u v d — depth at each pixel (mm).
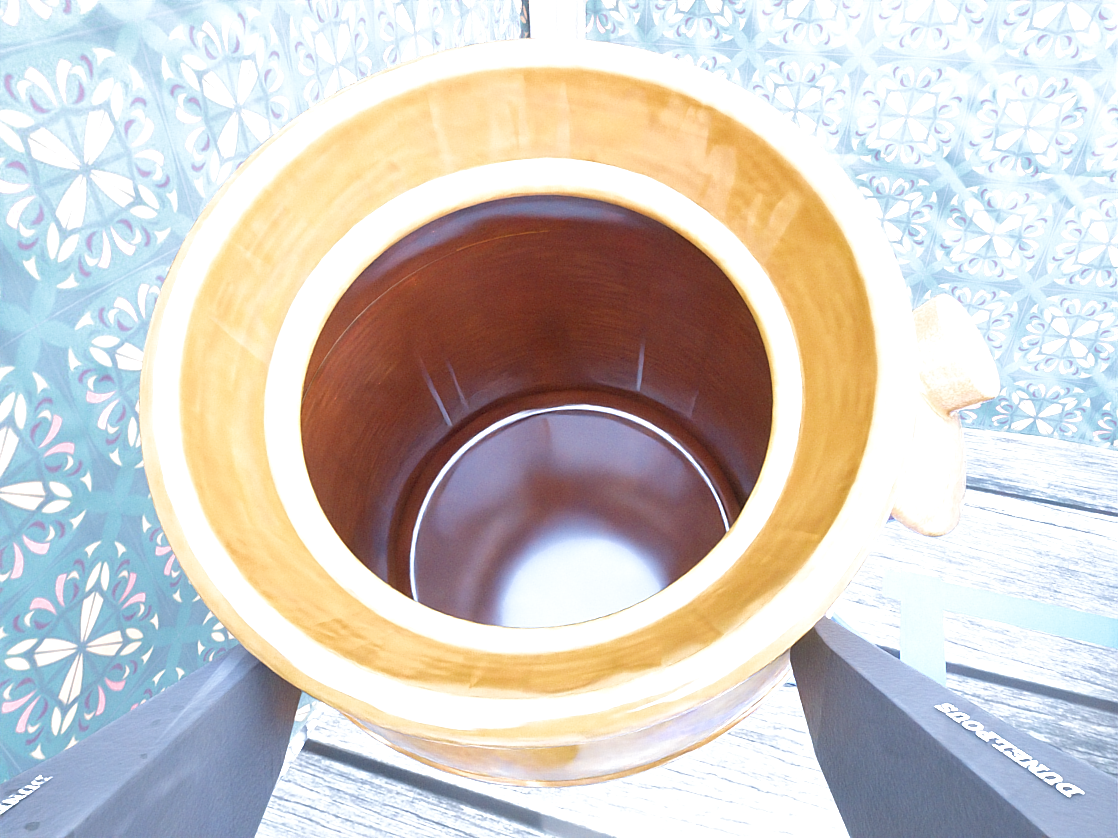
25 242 230
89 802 75
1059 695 436
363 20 363
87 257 250
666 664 95
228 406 117
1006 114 501
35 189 230
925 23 490
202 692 96
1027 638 466
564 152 137
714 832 378
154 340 111
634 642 106
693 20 527
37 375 241
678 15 529
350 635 103
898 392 102
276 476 120
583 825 382
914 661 454
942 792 85
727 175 127
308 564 113
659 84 125
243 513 110
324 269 133
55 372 247
